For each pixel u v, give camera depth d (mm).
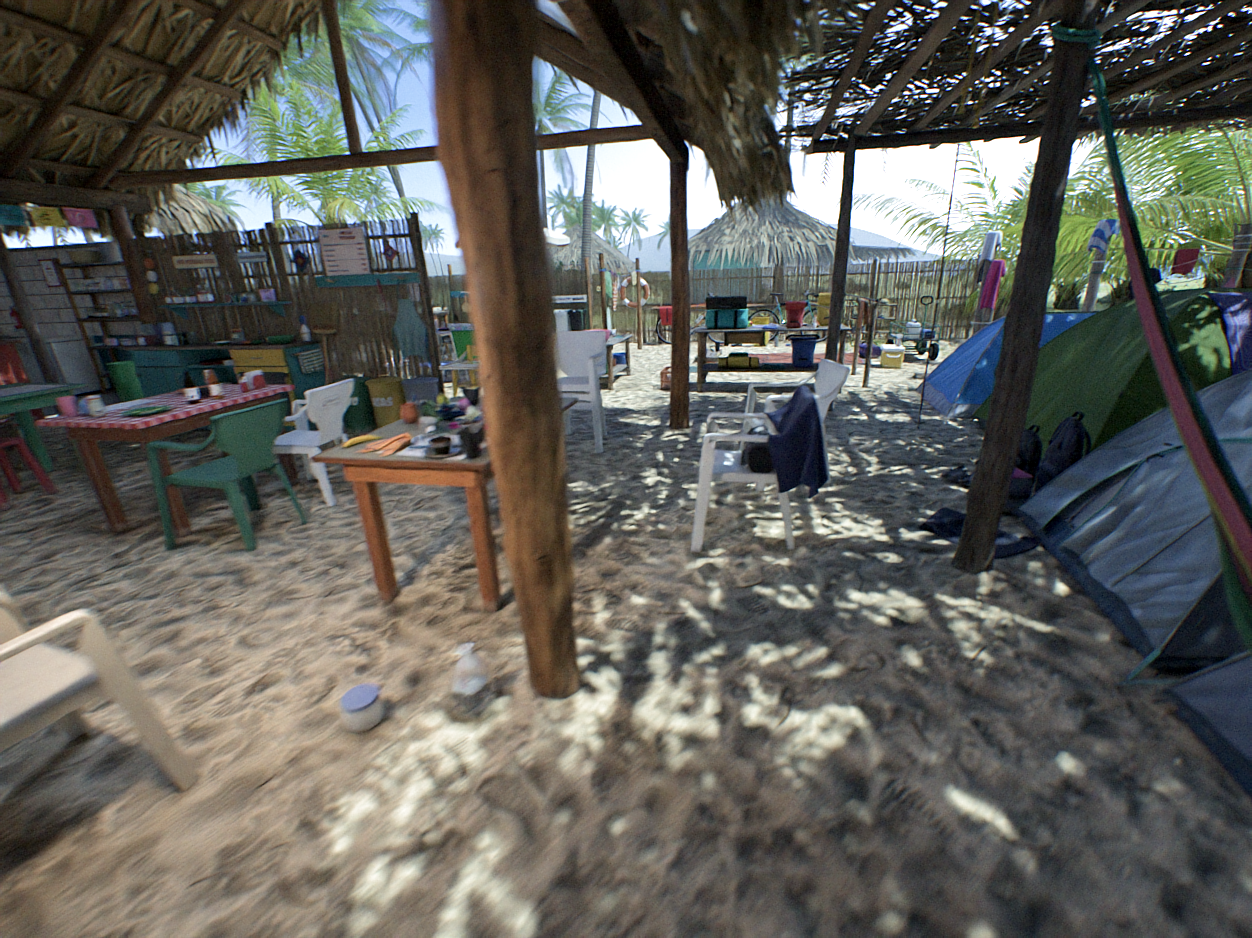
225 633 2370
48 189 5142
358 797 1589
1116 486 2637
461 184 1296
